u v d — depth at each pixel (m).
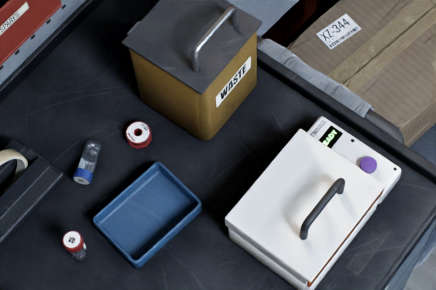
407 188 0.938
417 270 1.791
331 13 1.354
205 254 0.913
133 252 0.914
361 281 0.895
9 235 0.921
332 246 0.854
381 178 0.914
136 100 0.996
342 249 0.889
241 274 0.903
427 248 1.311
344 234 0.859
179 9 0.905
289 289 0.894
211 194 0.943
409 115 1.272
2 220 0.896
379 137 0.951
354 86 1.295
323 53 1.322
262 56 1.001
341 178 0.854
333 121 0.976
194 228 0.926
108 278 0.905
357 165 0.921
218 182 0.948
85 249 0.899
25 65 1.002
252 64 0.943
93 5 1.047
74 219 0.935
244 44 0.886
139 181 0.936
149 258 0.908
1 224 0.899
